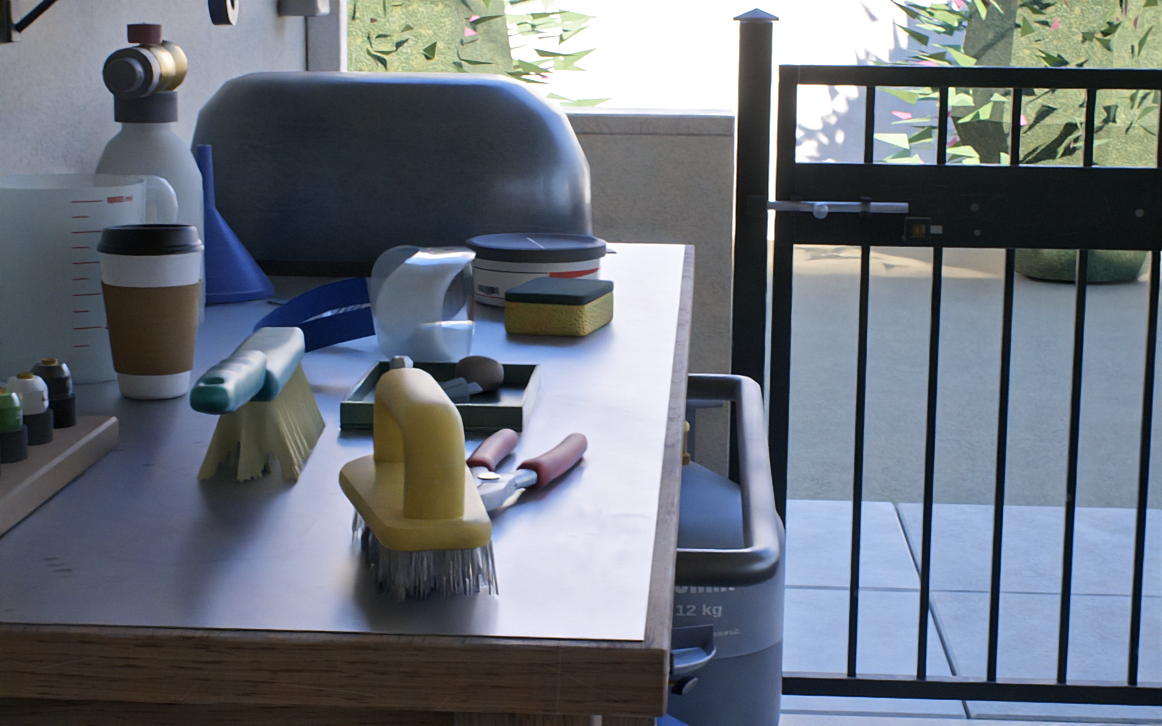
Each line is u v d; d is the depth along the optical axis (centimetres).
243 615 93.5
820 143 1030.3
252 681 91.0
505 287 181.8
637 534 108.0
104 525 108.6
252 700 91.1
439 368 146.6
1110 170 320.8
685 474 304.3
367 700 90.8
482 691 90.4
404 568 95.5
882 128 1027.4
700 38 1025.7
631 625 92.6
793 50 1023.9
